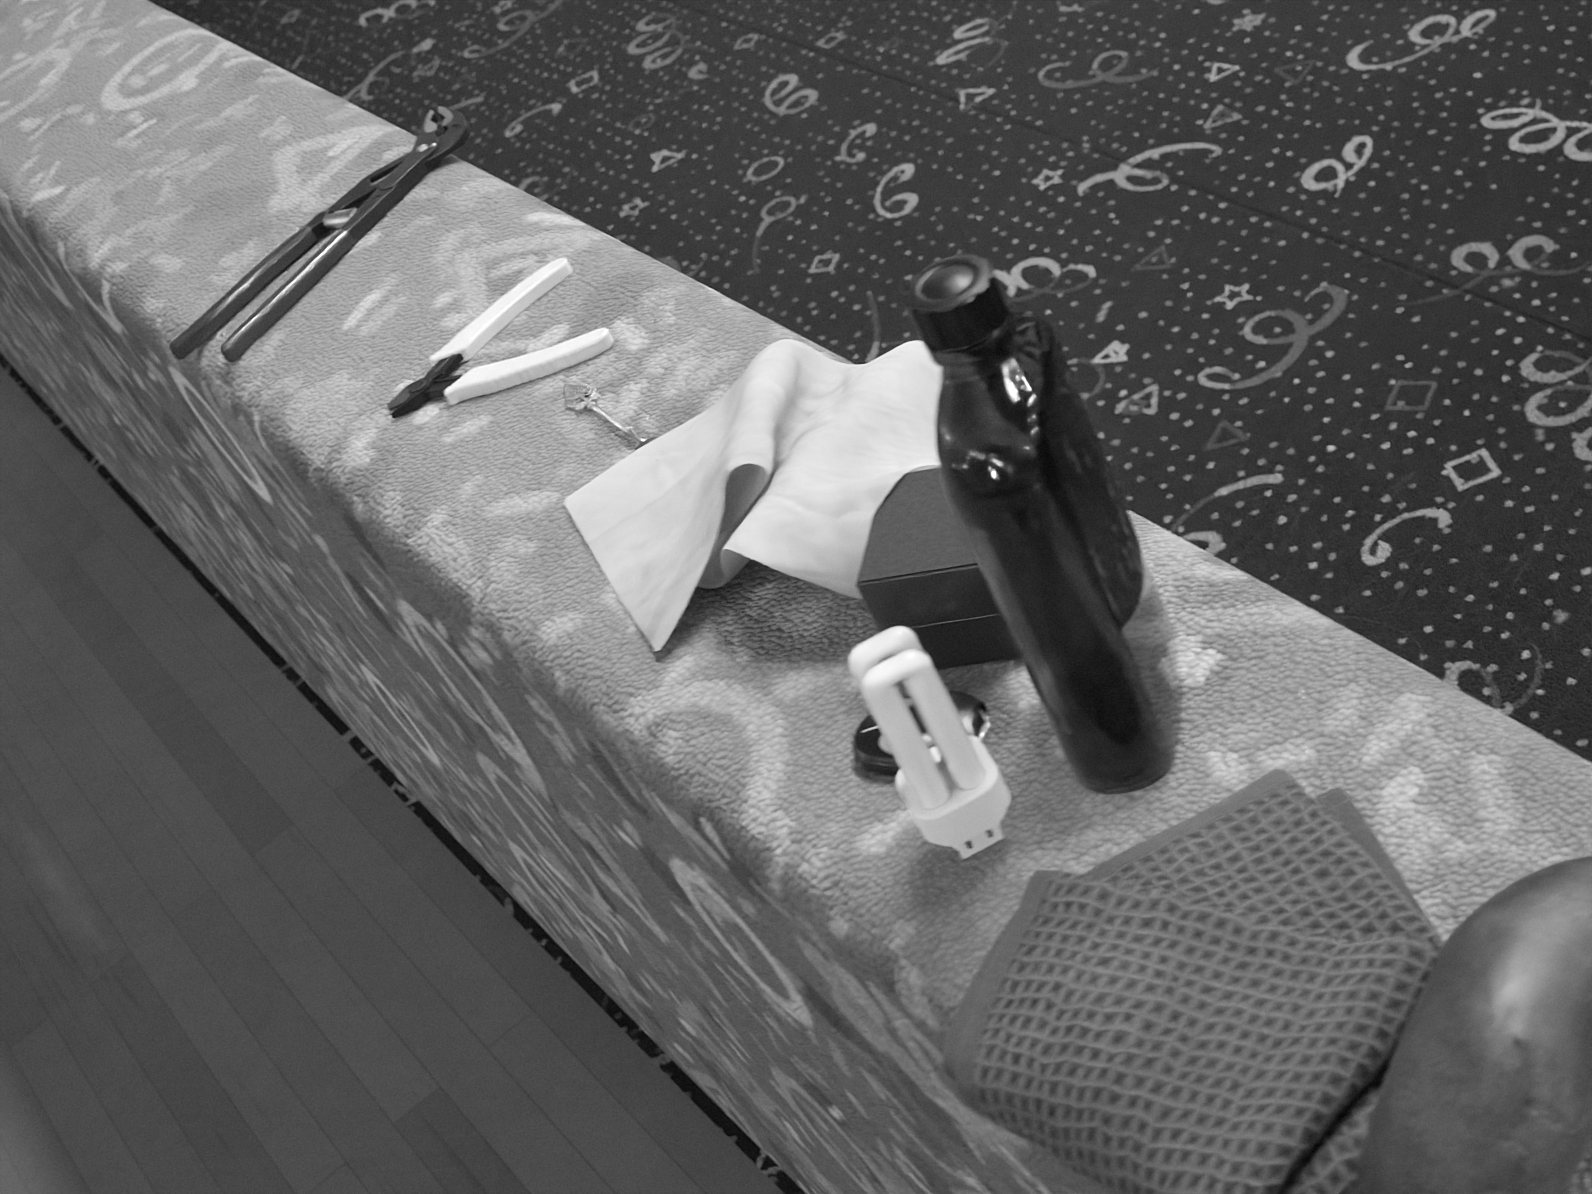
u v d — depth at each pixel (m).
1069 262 2.812
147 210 1.661
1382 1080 0.752
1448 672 2.119
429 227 1.464
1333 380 2.474
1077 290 2.764
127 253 1.620
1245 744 0.898
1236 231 2.732
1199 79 3.004
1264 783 0.872
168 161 1.712
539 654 1.119
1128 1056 0.781
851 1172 1.399
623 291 1.315
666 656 1.068
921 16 3.409
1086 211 2.877
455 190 1.488
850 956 0.935
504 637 1.148
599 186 3.395
